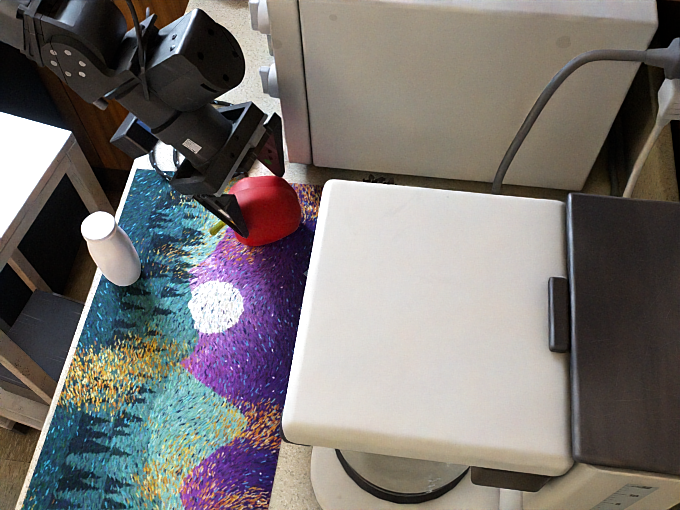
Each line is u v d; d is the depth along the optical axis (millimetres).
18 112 1556
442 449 408
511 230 476
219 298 808
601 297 438
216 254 837
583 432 398
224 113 748
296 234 848
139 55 591
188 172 739
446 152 823
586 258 452
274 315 796
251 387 756
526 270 461
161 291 814
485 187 877
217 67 609
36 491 707
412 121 784
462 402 419
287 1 665
